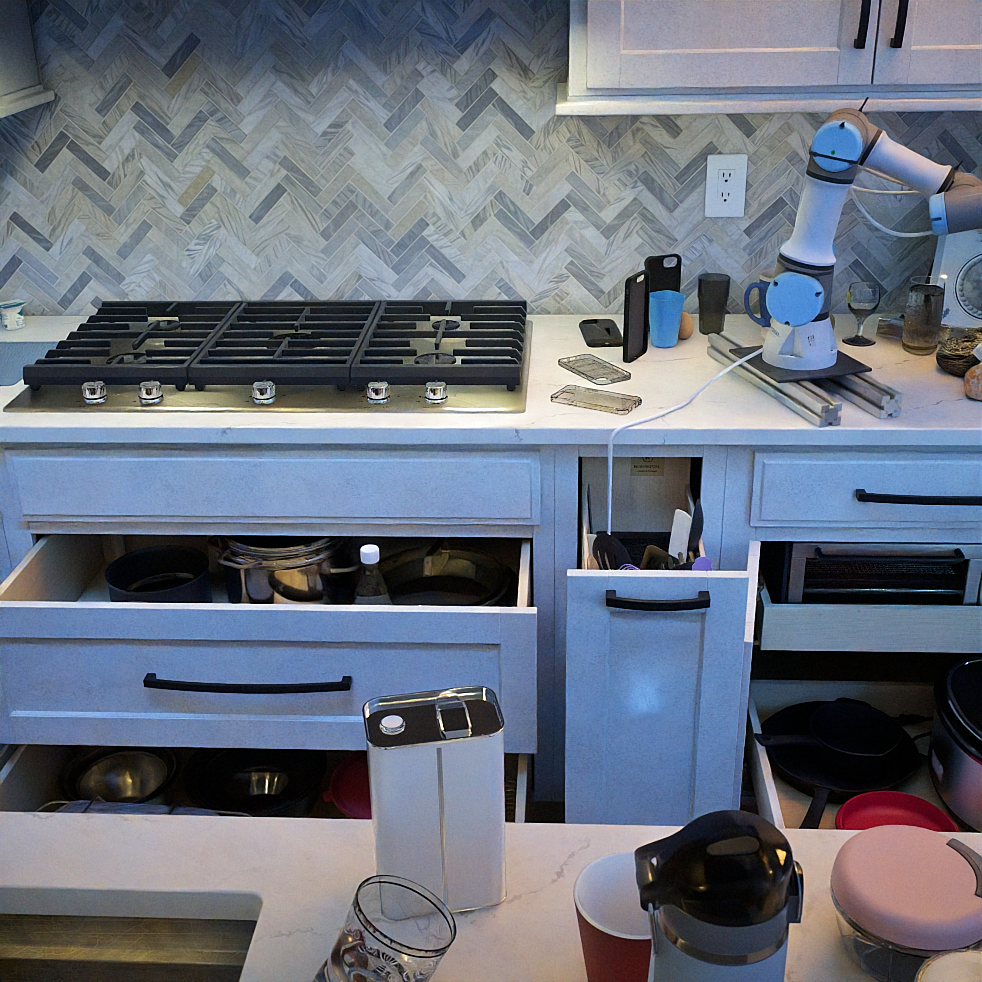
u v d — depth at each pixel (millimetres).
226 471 2126
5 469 2171
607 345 2411
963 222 1856
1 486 2186
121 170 2543
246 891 1068
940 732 2203
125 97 2481
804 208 1944
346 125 2481
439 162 2500
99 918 1095
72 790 2248
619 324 2550
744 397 2146
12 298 2672
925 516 2087
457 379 2163
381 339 2314
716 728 1801
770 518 2105
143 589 2333
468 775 983
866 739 2397
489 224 2547
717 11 2066
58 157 2539
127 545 2509
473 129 2469
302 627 1938
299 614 1929
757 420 2047
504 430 2043
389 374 2168
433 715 1005
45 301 2671
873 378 2103
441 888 1026
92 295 2660
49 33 2438
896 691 2460
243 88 2461
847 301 2379
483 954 997
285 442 2075
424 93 2446
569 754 1834
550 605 2225
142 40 2433
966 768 2114
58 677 2015
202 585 2277
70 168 2548
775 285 1984
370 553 2050
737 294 2579
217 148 2513
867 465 2055
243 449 2119
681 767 1844
